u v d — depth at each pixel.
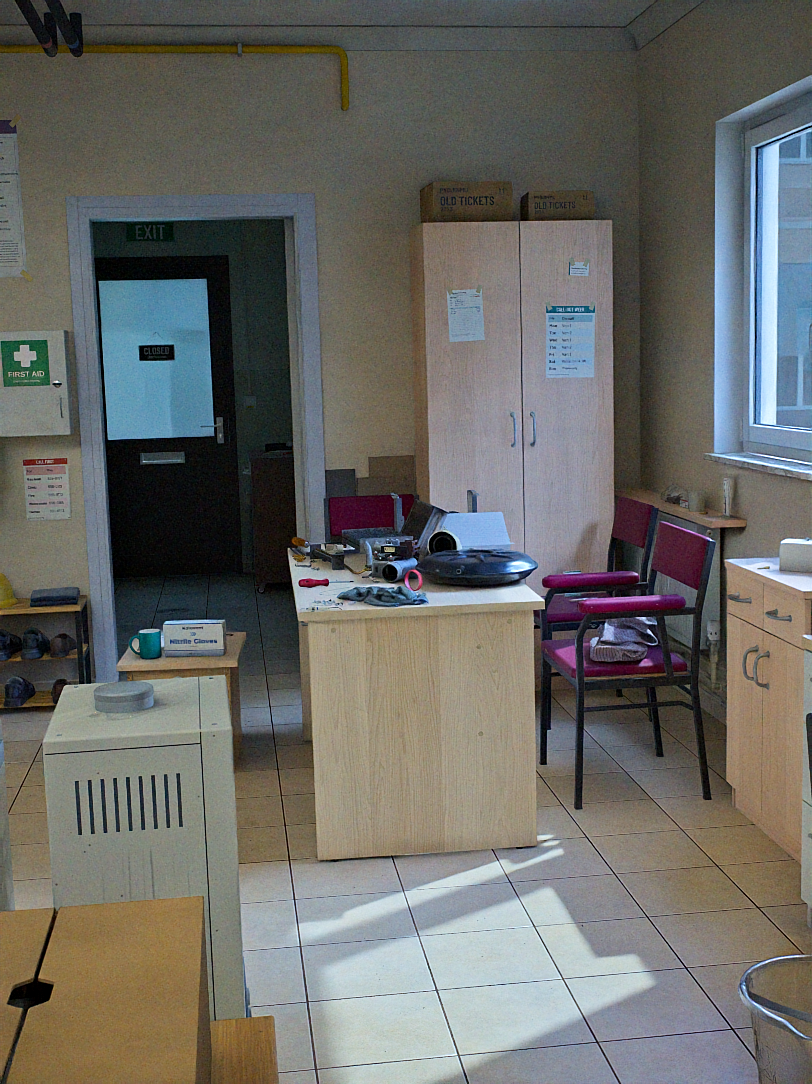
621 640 4.383
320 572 4.514
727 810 4.288
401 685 3.893
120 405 9.139
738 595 4.127
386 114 5.847
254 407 9.220
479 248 5.560
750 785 4.111
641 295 6.076
